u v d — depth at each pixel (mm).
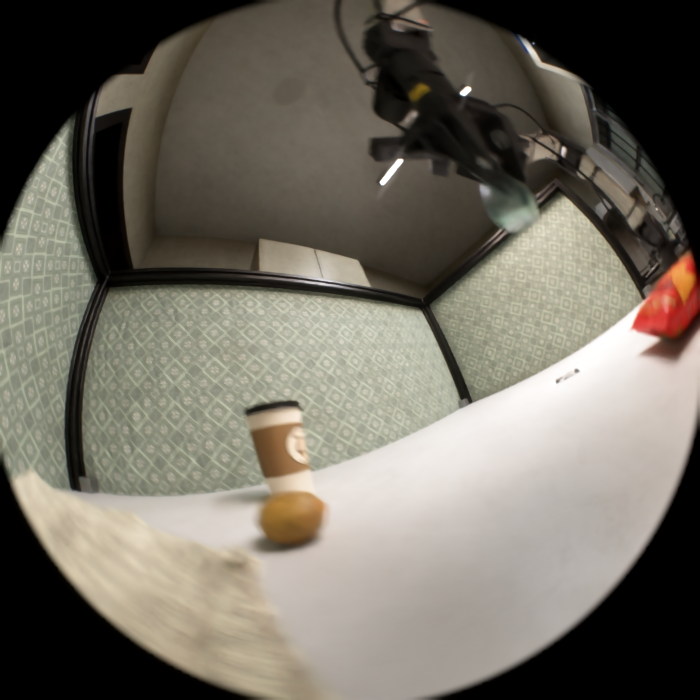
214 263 1239
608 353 168
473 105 62
